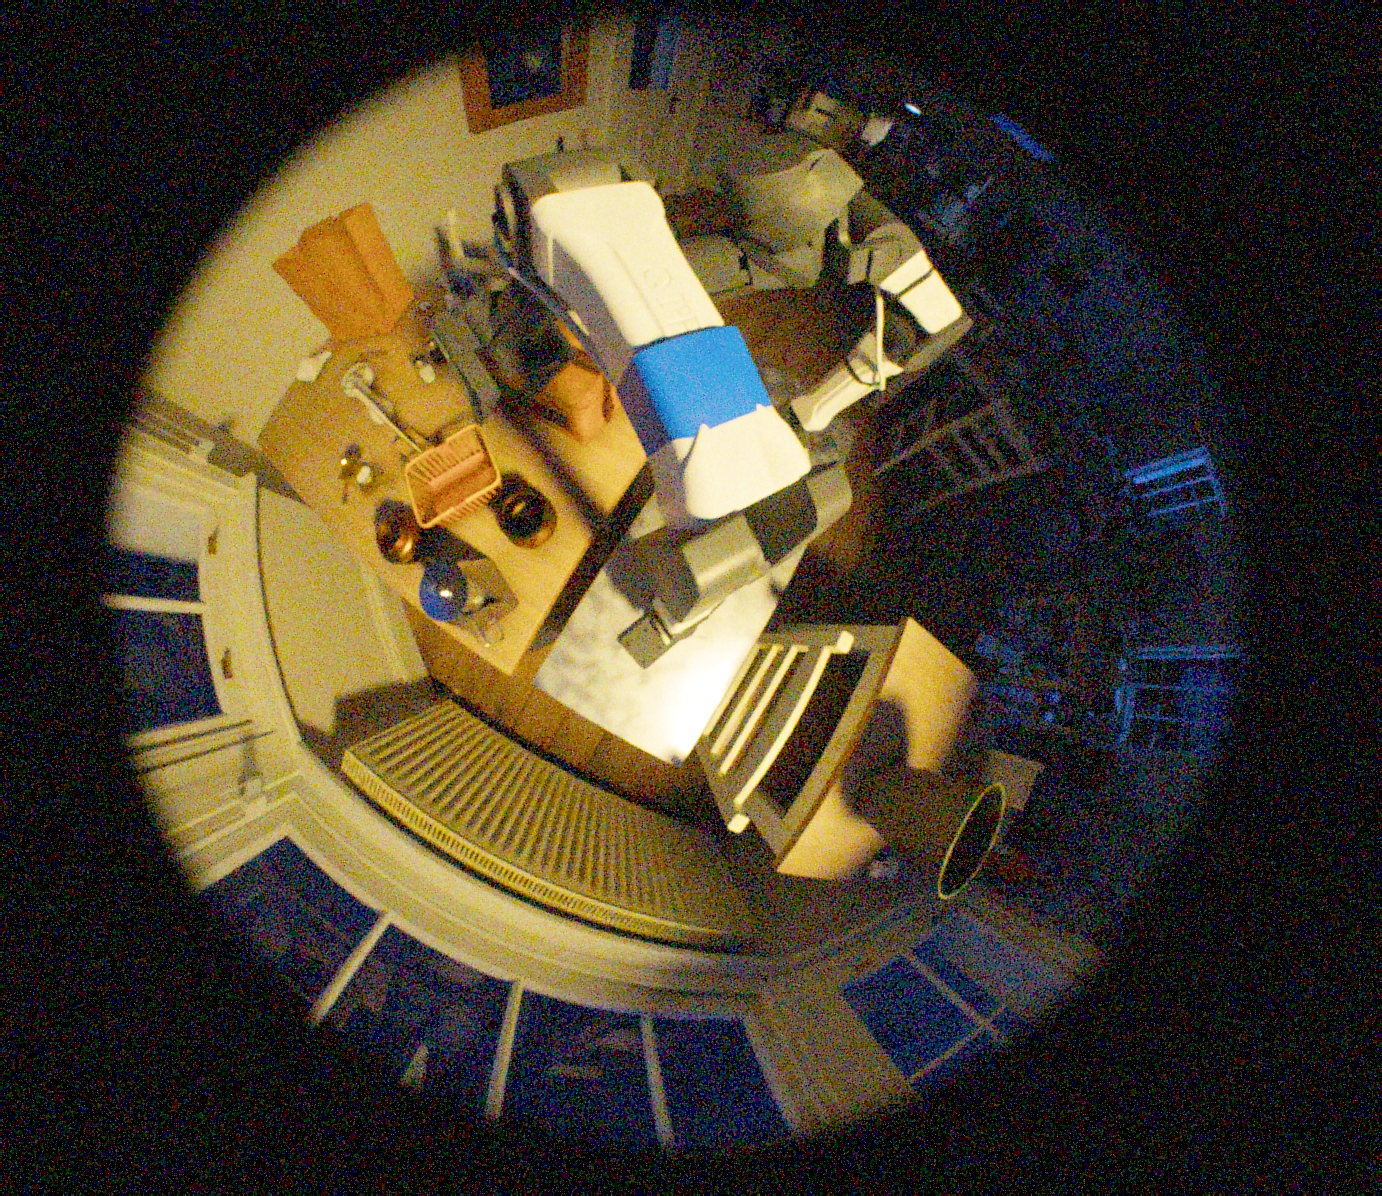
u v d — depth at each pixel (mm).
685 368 108
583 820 822
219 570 295
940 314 225
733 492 124
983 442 964
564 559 562
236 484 351
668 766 1269
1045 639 1625
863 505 1576
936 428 1193
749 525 193
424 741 700
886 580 1556
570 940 428
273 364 469
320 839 289
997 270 2058
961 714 699
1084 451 1346
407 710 905
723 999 400
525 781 859
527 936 401
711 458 119
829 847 590
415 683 1013
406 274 774
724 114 971
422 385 537
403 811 476
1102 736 1465
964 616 1667
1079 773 1431
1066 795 1556
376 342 516
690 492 122
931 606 1609
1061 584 1373
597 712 546
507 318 190
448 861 478
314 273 243
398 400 523
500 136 471
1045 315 1794
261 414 527
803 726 915
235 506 352
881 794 550
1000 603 1775
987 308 2543
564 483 575
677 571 139
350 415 494
